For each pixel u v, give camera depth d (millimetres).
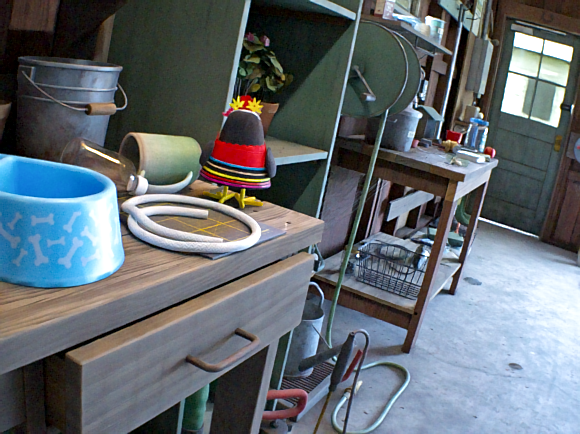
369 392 2012
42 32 1100
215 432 1028
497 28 4872
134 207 694
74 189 617
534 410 2018
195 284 624
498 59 4942
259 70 1247
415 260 2890
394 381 2119
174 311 590
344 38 1428
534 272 3935
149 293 553
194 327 606
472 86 4458
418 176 2260
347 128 2755
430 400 2015
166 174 882
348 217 3157
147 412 570
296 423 1751
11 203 476
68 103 865
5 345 398
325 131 1497
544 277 3858
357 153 2377
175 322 571
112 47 1142
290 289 808
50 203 487
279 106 1553
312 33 1470
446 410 1958
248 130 840
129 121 1144
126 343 508
